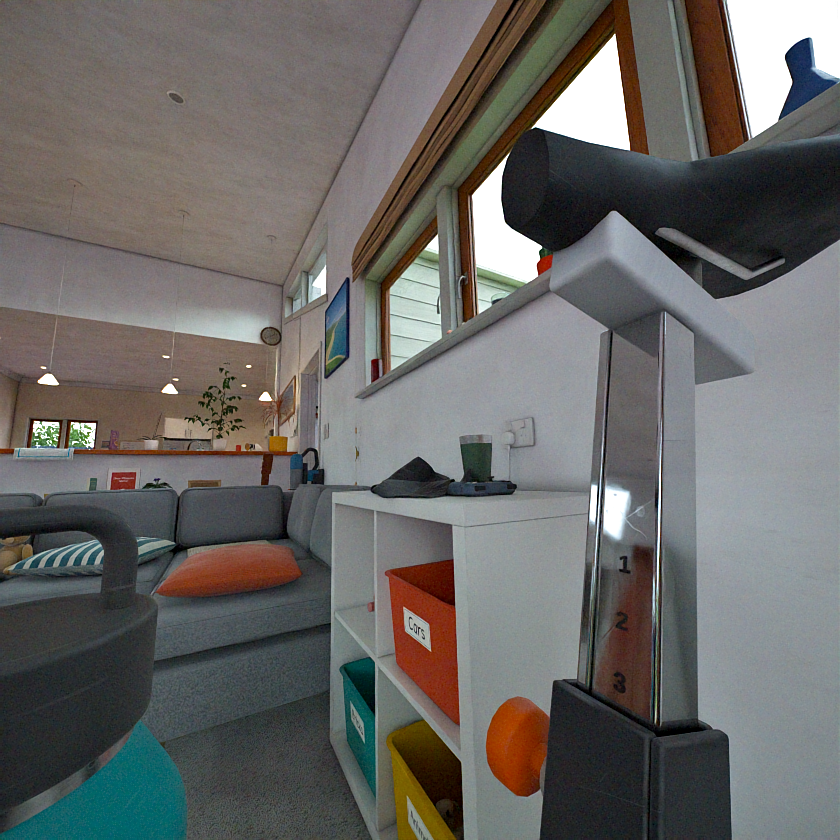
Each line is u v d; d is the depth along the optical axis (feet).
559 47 3.484
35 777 0.196
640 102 2.858
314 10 5.983
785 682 1.737
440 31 5.127
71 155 9.852
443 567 3.053
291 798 3.025
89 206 12.357
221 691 3.427
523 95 3.904
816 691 1.647
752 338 0.793
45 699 0.202
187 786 3.170
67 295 14.564
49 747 0.202
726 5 2.445
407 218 5.775
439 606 2.120
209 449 28.467
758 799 1.801
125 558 0.292
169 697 3.236
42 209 12.731
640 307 0.653
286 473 12.698
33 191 11.662
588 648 0.574
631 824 0.438
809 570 1.686
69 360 21.791
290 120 8.249
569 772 0.515
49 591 4.459
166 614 3.481
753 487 1.877
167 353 21.032
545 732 0.665
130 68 7.206
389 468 5.914
